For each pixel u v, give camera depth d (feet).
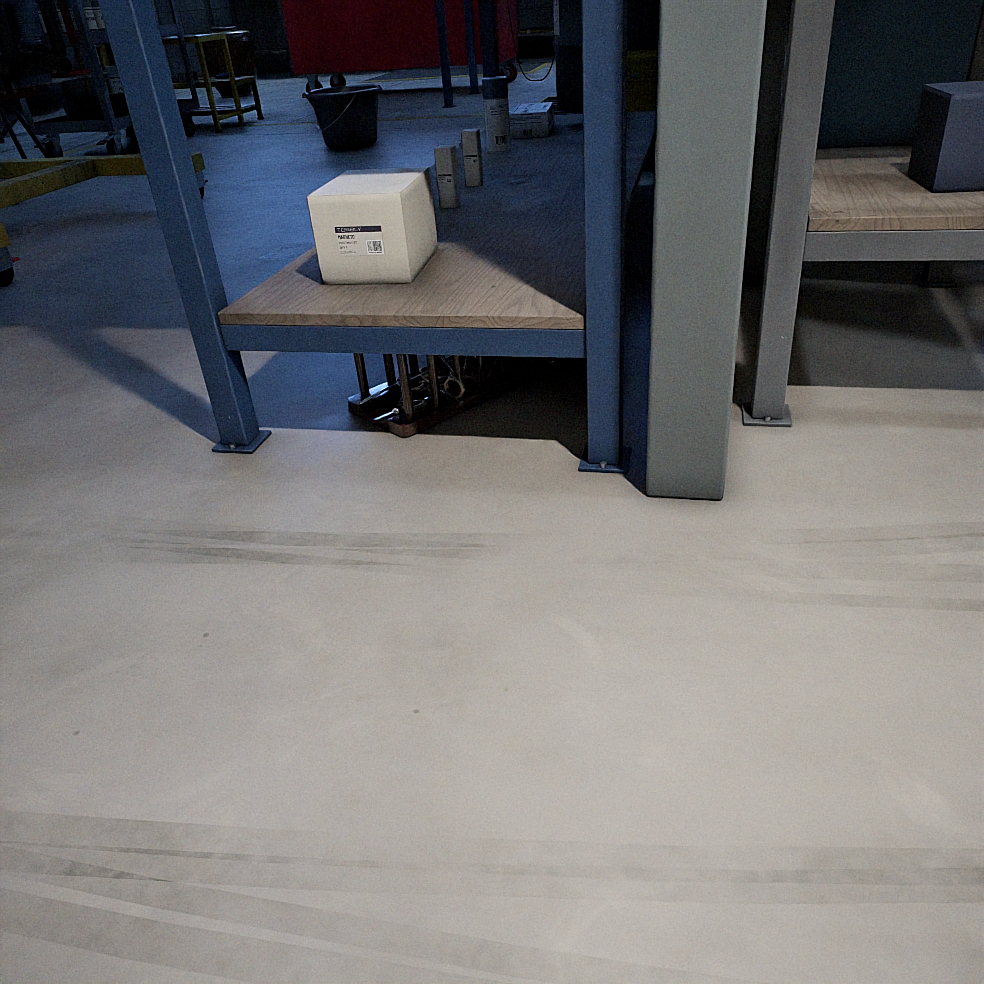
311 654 2.829
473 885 2.057
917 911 1.924
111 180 11.462
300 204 9.211
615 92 2.939
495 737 2.459
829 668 2.605
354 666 2.763
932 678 2.540
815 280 5.799
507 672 2.689
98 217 9.366
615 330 3.408
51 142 13.156
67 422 4.613
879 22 4.443
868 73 4.577
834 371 4.490
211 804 2.322
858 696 2.498
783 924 1.920
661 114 2.736
